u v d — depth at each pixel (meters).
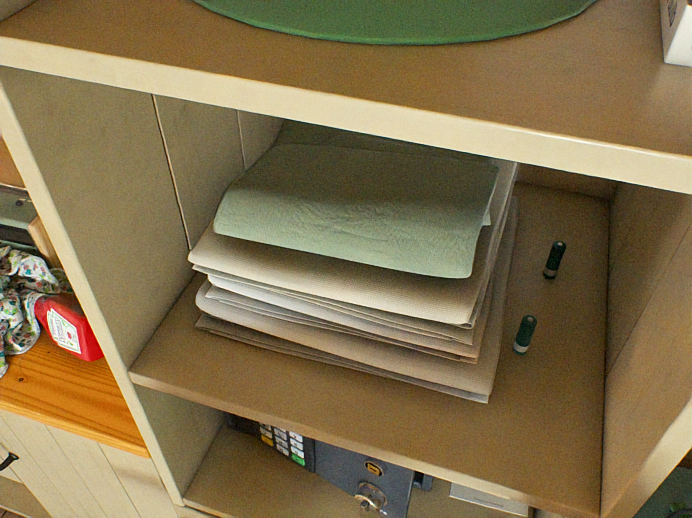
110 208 0.523
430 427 0.567
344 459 0.750
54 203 0.455
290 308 0.574
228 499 0.824
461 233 0.521
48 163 0.440
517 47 0.349
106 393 0.883
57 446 0.971
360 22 0.359
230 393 0.593
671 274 0.475
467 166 0.589
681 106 0.304
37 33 0.361
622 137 0.285
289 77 0.324
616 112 0.300
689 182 0.282
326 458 0.779
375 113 0.311
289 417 0.575
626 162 0.285
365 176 0.583
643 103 0.306
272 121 0.826
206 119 0.649
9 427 0.987
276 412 0.578
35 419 0.875
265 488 0.835
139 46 0.349
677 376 0.410
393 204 0.541
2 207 0.960
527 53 0.344
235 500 0.823
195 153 0.643
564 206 0.793
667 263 0.493
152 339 0.639
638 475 0.448
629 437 0.483
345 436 0.561
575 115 0.298
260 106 0.331
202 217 0.692
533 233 0.756
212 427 0.873
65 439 0.935
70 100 0.447
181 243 0.659
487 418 0.574
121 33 0.361
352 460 0.739
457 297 0.517
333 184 0.572
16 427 0.972
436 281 0.541
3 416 0.956
